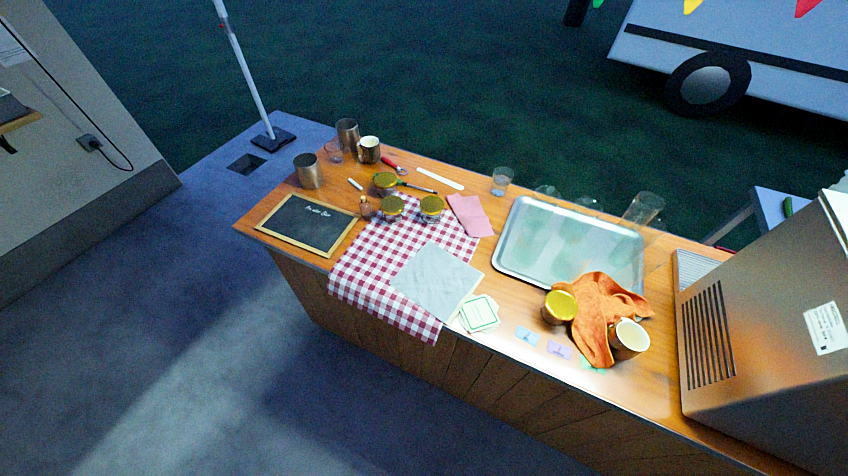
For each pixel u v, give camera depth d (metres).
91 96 1.863
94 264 2.040
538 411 1.162
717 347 0.673
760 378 0.556
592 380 0.762
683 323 0.809
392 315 0.887
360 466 1.393
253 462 1.395
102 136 1.975
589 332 0.826
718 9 2.782
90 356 1.672
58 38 1.665
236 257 2.096
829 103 2.720
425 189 1.168
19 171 1.705
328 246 0.999
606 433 1.018
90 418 1.491
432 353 1.227
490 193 1.180
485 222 1.076
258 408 1.531
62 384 1.582
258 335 1.761
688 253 0.982
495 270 0.960
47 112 1.723
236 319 1.819
